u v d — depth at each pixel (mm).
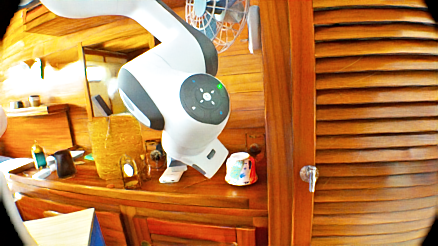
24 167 897
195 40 324
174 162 424
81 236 480
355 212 335
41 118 1270
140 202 609
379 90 300
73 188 668
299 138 331
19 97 1320
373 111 303
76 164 965
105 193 635
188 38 323
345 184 334
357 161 319
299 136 331
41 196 763
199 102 245
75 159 1044
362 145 314
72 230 502
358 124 314
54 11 288
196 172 791
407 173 304
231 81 970
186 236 601
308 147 331
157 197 591
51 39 1152
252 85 953
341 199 338
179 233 604
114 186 715
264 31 329
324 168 339
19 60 1255
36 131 1308
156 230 622
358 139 318
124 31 1013
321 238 366
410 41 275
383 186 317
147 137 1130
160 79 263
